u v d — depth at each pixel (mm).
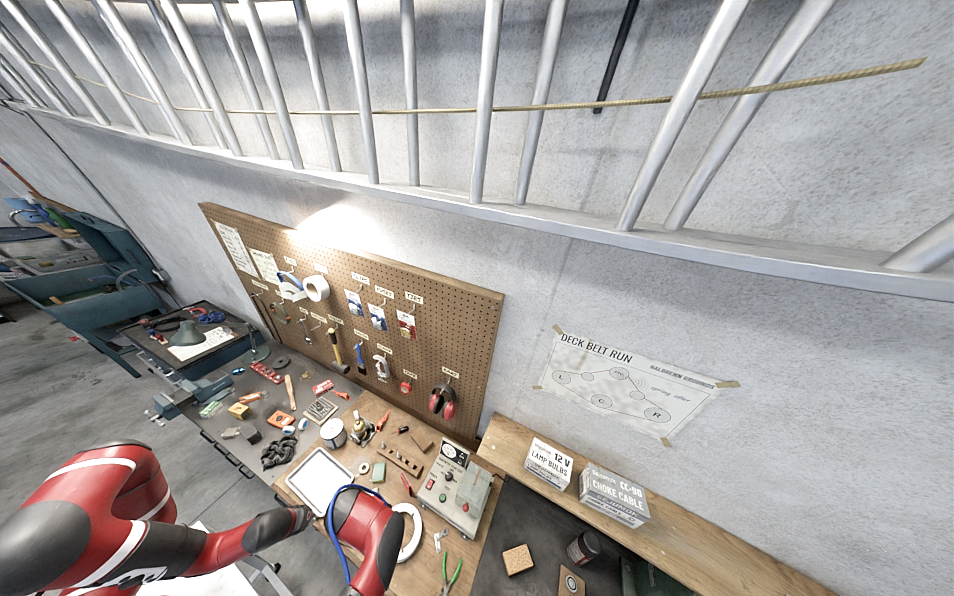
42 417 2353
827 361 539
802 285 497
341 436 1331
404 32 519
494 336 877
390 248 953
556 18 414
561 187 592
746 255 381
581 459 1005
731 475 763
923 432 540
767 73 356
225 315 2098
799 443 639
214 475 2002
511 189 646
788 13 380
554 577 1023
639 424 817
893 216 424
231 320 2051
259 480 1981
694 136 461
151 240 2207
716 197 486
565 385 880
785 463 677
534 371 922
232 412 1416
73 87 1117
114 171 1778
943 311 455
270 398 1571
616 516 844
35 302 2201
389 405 1576
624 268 615
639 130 488
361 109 570
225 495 1904
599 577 1035
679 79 439
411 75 553
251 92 790
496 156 624
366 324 1206
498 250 748
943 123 380
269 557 1660
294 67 766
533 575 1022
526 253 712
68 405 2437
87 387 2582
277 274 1274
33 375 2682
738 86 419
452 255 835
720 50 323
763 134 431
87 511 567
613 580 1033
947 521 601
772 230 477
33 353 2896
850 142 406
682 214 454
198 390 1449
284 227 1175
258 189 1156
